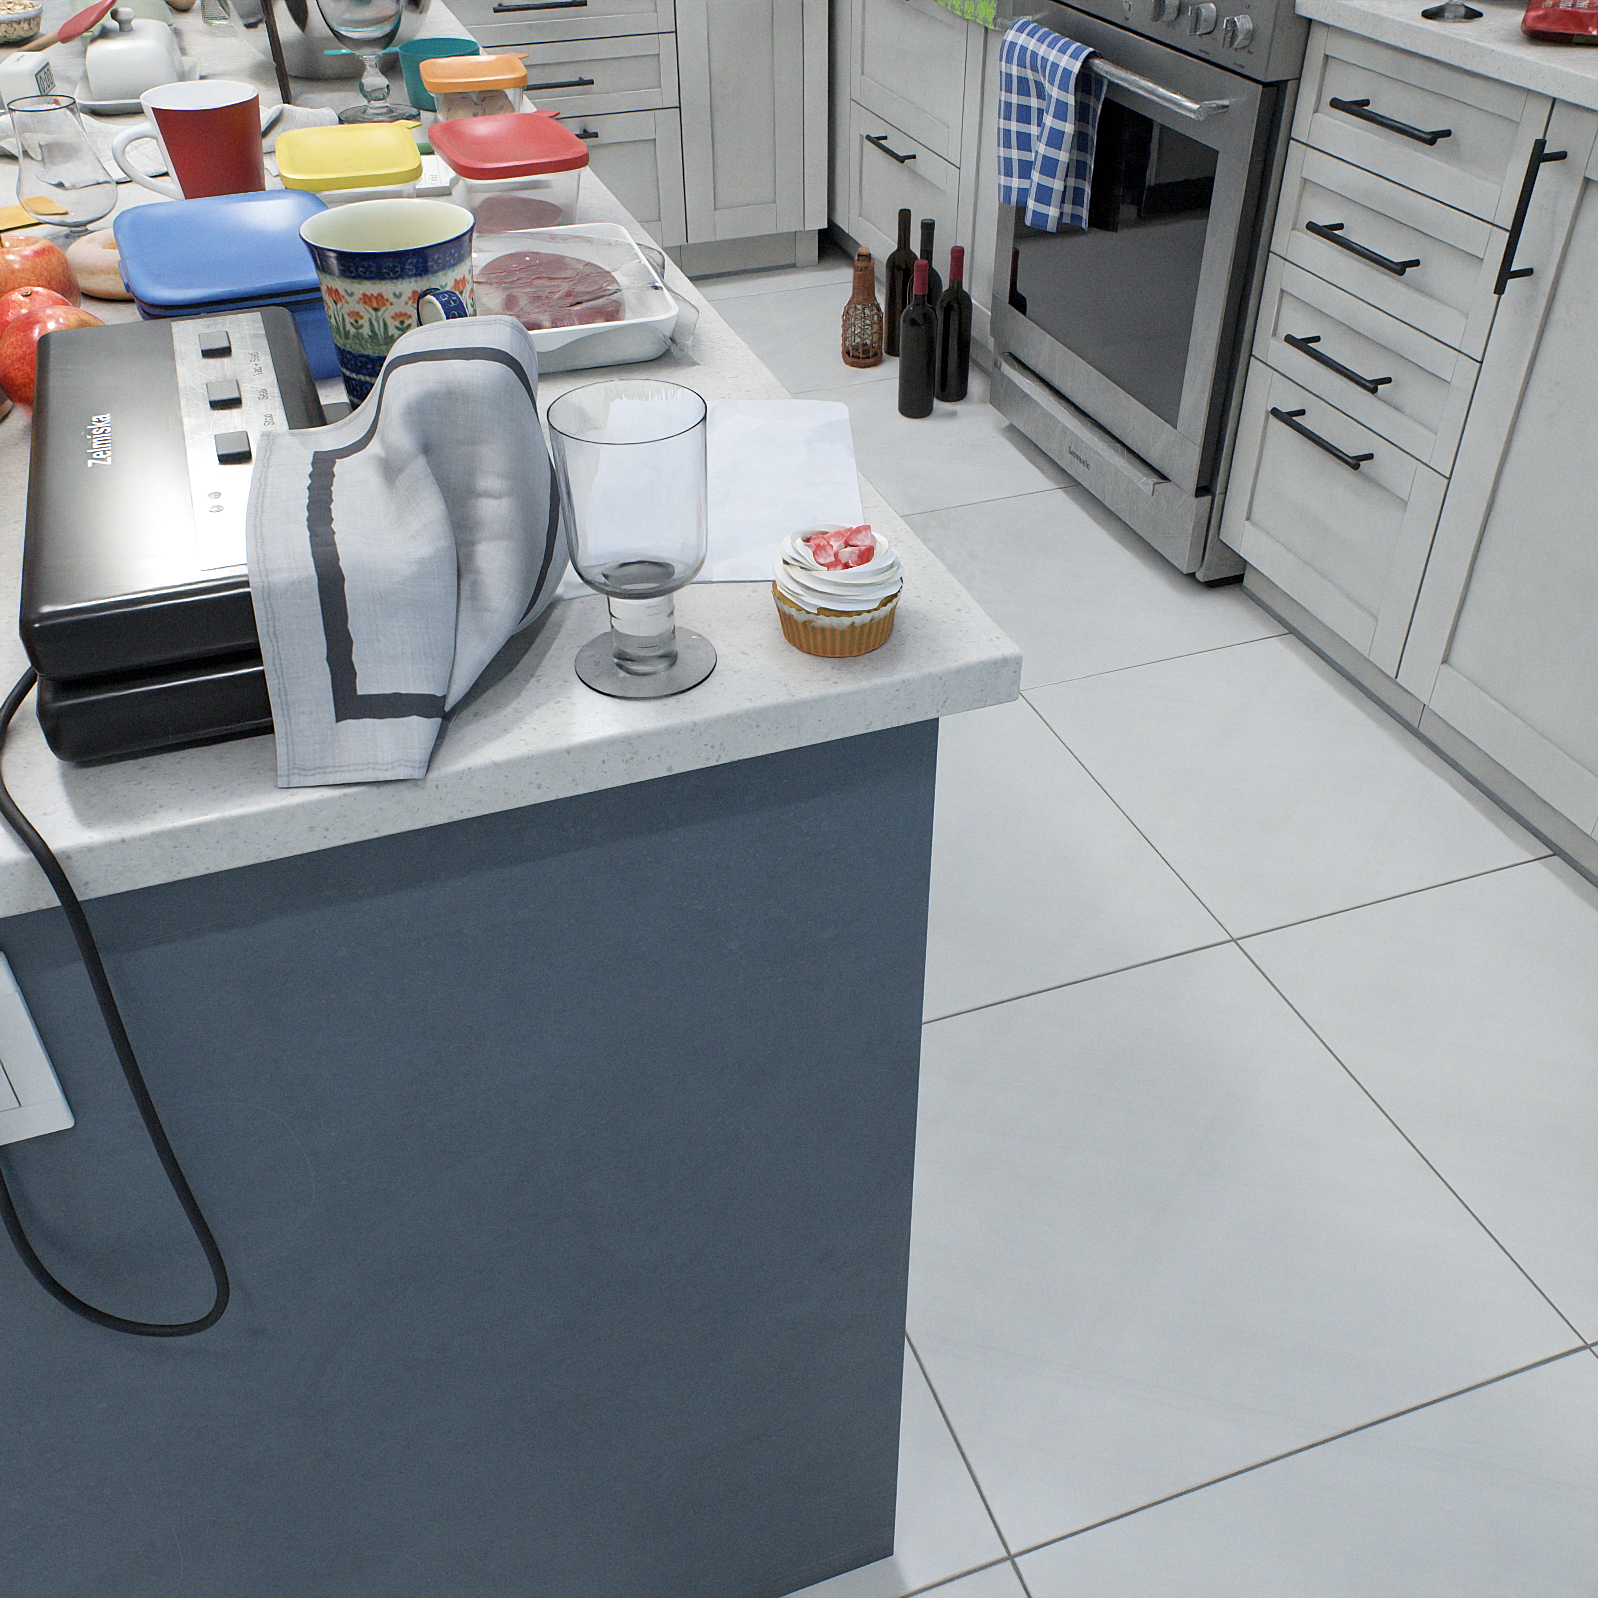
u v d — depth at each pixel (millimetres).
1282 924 1975
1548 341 1841
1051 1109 1735
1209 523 2547
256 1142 828
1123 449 2660
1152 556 2744
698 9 3483
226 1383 927
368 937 776
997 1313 1528
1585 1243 1592
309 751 692
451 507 746
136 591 670
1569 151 1750
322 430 795
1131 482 2688
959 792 2201
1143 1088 1758
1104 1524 1362
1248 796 2187
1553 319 1828
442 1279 941
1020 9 2696
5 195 1389
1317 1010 1855
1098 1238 1597
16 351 946
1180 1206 1628
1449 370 1990
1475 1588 1319
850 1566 1325
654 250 1267
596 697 746
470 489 740
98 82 1593
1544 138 1783
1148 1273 1563
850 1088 969
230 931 746
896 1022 948
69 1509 943
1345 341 2177
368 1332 945
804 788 817
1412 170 1980
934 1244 1593
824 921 878
